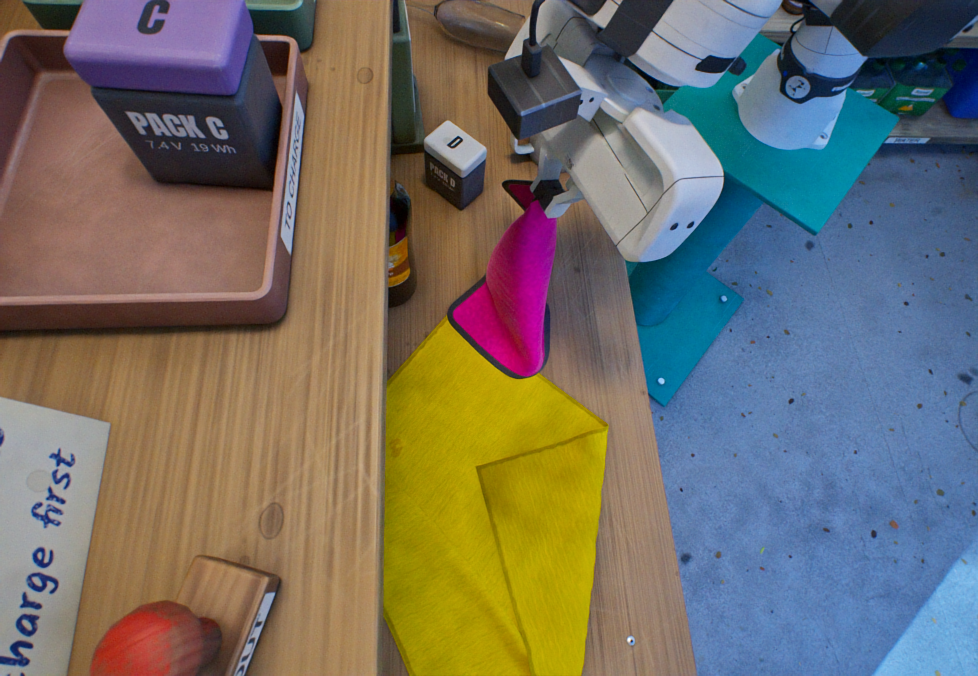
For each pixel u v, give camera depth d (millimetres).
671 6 300
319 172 309
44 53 304
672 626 544
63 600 214
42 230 277
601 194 388
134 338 264
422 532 549
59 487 220
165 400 253
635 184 368
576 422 615
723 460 1533
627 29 313
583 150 394
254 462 246
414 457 586
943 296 1807
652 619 545
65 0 304
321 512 240
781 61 899
